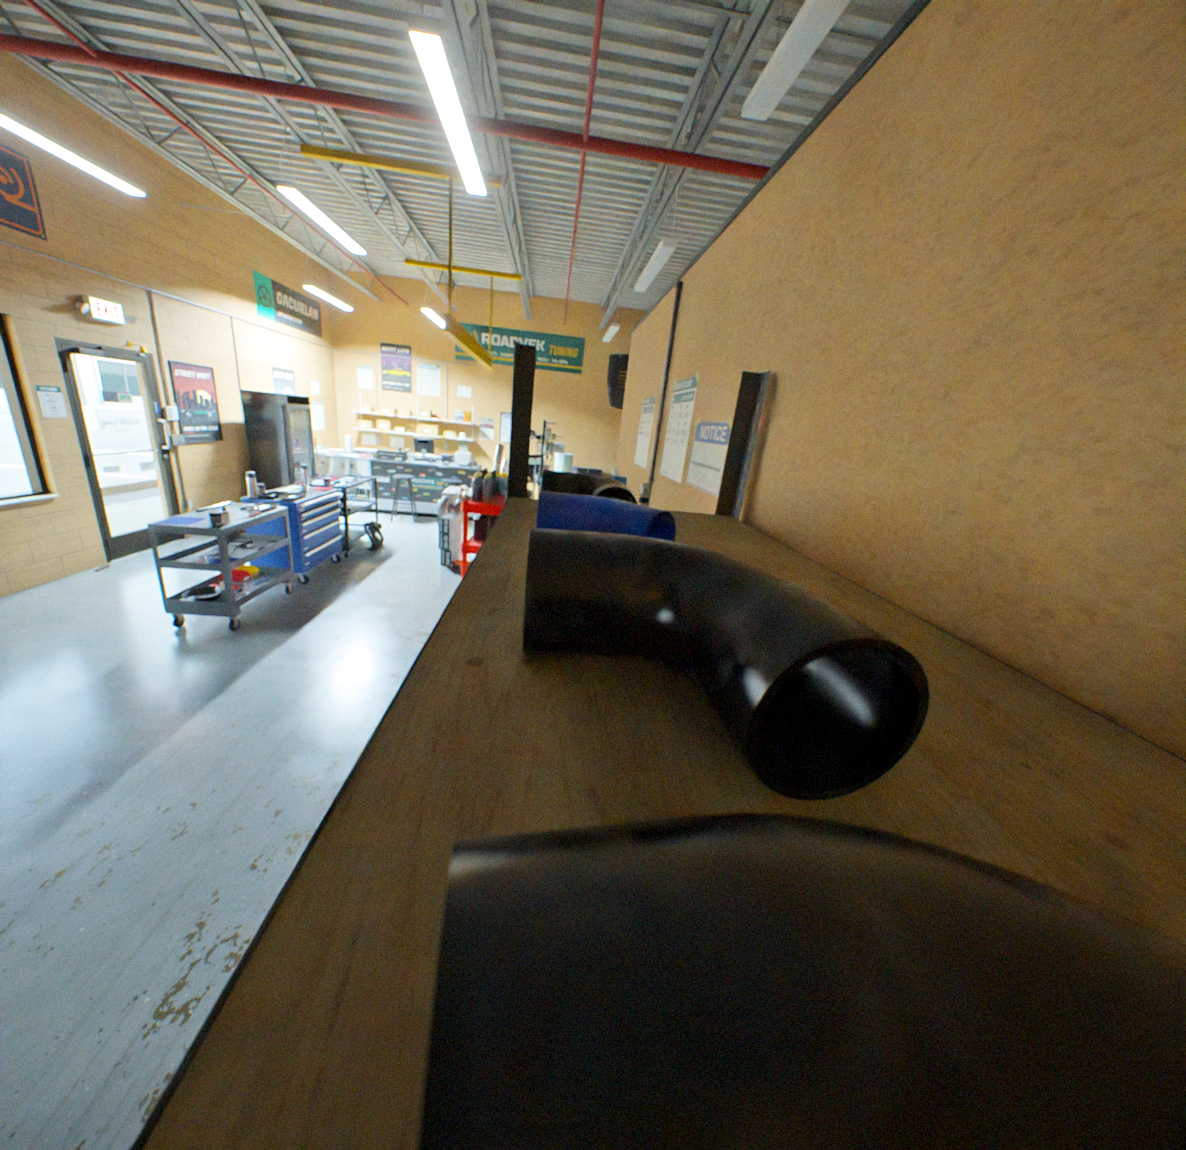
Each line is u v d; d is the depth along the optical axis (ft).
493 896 0.220
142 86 11.216
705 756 0.708
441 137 12.400
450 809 0.566
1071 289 1.122
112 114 10.283
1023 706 0.960
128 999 4.271
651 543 0.930
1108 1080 0.177
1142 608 0.944
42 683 8.406
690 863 0.249
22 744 7.010
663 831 0.284
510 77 9.829
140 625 10.718
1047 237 1.187
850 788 0.644
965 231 1.434
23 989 4.263
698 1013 0.181
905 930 0.219
